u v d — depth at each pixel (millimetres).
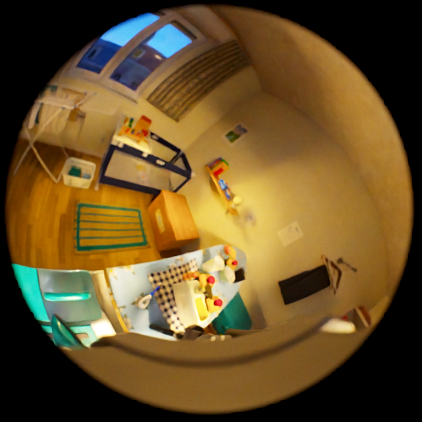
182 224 1410
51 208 482
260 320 967
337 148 714
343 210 693
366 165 403
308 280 737
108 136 1089
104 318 118
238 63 718
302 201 962
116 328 177
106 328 101
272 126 1167
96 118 774
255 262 1152
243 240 1259
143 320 252
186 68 684
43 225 356
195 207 1675
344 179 689
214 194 1529
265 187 1189
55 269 338
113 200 1223
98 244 841
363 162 432
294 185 1018
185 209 1622
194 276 464
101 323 101
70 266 492
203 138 1761
